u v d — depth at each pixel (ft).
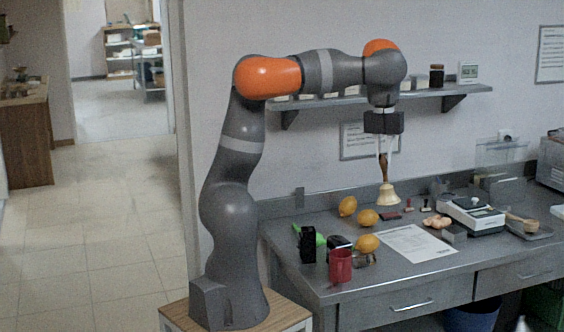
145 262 13.348
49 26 20.892
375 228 8.152
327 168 8.650
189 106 7.634
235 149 5.708
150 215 15.914
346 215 8.483
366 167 8.880
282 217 8.563
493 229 7.841
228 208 5.734
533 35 9.234
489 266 7.255
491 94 9.289
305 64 5.619
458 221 8.071
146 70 31.346
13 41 20.599
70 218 15.764
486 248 7.494
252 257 6.033
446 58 8.784
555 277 7.878
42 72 21.306
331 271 6.760
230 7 7.428
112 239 14.505
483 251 7.417
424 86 8.226
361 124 8.598
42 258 13.529
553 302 9.234
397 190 9.131
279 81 5.476
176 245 14.167
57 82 21.613
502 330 9.294
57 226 15.266
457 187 9.538
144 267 13.122
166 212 16.099
